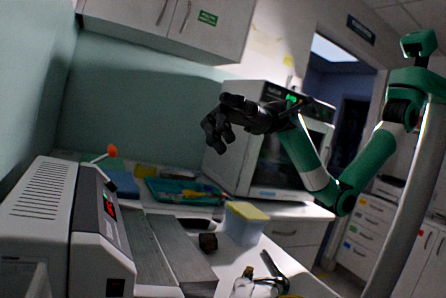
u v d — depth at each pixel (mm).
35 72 541
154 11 1004
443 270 1625
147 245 545
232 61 1231
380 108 2331
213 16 1118
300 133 677
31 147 659
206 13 1101
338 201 790
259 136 1177
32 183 427
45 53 593
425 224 1813
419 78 808
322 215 1307
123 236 435
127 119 1364
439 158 891
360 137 5428
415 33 849
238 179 1200
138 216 671
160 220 687
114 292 340
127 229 586
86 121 1269
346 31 1931
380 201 2201
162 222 678
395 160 2665
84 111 1254
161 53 1365
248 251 742
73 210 403
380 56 2190
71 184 485
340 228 2489
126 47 1277
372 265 2143
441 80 805
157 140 1463
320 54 3732
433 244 1725
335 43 3110
